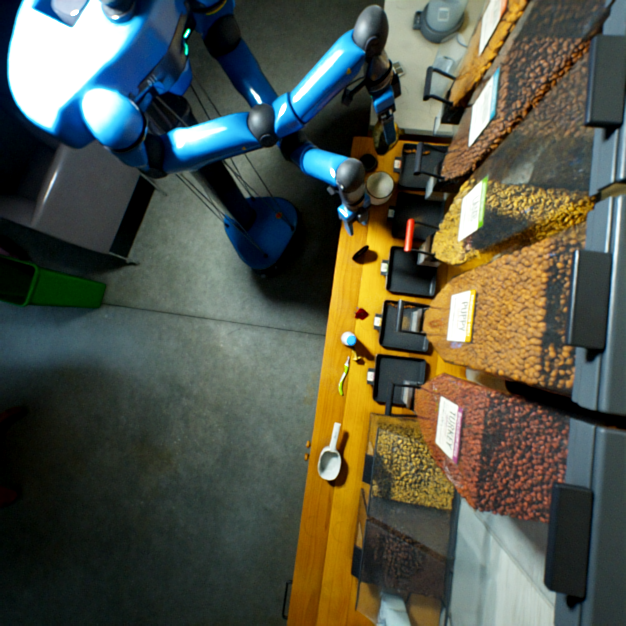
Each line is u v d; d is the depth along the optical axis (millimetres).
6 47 2164
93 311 1971
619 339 217
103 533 1862
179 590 1803
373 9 448
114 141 553
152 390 1904
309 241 1898
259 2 2043
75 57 512
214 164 1082
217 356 1889
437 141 1170
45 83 514
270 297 1891
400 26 1113
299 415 1825
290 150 731
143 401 1903
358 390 971
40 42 519
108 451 1896
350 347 983
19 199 1329
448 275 977
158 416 1889
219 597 1784
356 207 652
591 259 225
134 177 1657
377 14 448
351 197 622
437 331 585
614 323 218
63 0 529
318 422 973
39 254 2028
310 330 1858
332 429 969
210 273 1931
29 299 1477
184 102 843
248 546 1792
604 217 234
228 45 672
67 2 529
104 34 511
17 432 1950
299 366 1847
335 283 1002
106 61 510
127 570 1835
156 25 530
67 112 520
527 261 338
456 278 534
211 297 1919
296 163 733
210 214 1960
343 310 993
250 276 1910
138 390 1910
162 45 553
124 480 1876
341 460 960
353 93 588
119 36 509
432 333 611
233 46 680
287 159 761
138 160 608
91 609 1834
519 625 595
